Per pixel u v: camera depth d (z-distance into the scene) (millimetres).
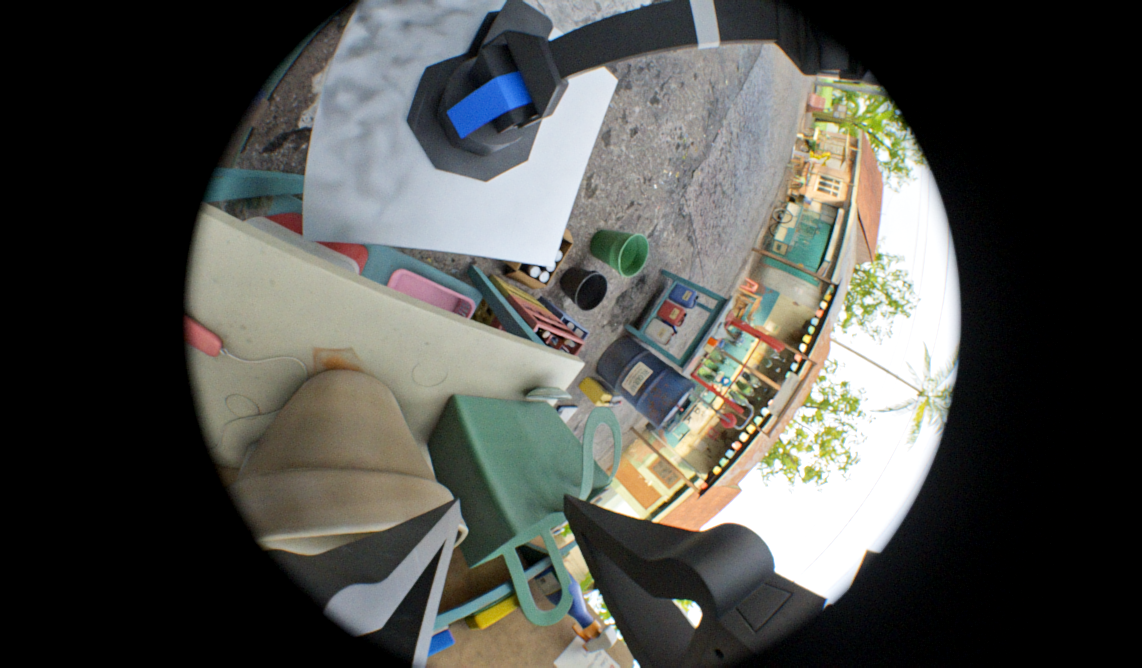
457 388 327
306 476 66
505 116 180
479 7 131
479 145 225
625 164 1203
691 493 4829
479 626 130
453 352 293
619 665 131
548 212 406
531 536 291
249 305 95
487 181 302
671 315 1989
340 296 166
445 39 145
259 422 120
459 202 301
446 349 283
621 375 1985
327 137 137
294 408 110
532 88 149
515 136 231
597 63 122
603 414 299
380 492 96
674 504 4949
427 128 208
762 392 5068
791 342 4921
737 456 3455
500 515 188
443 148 237
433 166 249
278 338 127
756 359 5480
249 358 104
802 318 4859
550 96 154
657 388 1748
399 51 126
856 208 3759
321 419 115
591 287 1448
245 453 102
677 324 1980
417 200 260
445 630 104
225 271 67
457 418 292
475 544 193
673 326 2202
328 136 137
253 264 89
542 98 157
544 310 1056
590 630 176
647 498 5895
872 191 3791
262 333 112
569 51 117
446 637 96
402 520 90
